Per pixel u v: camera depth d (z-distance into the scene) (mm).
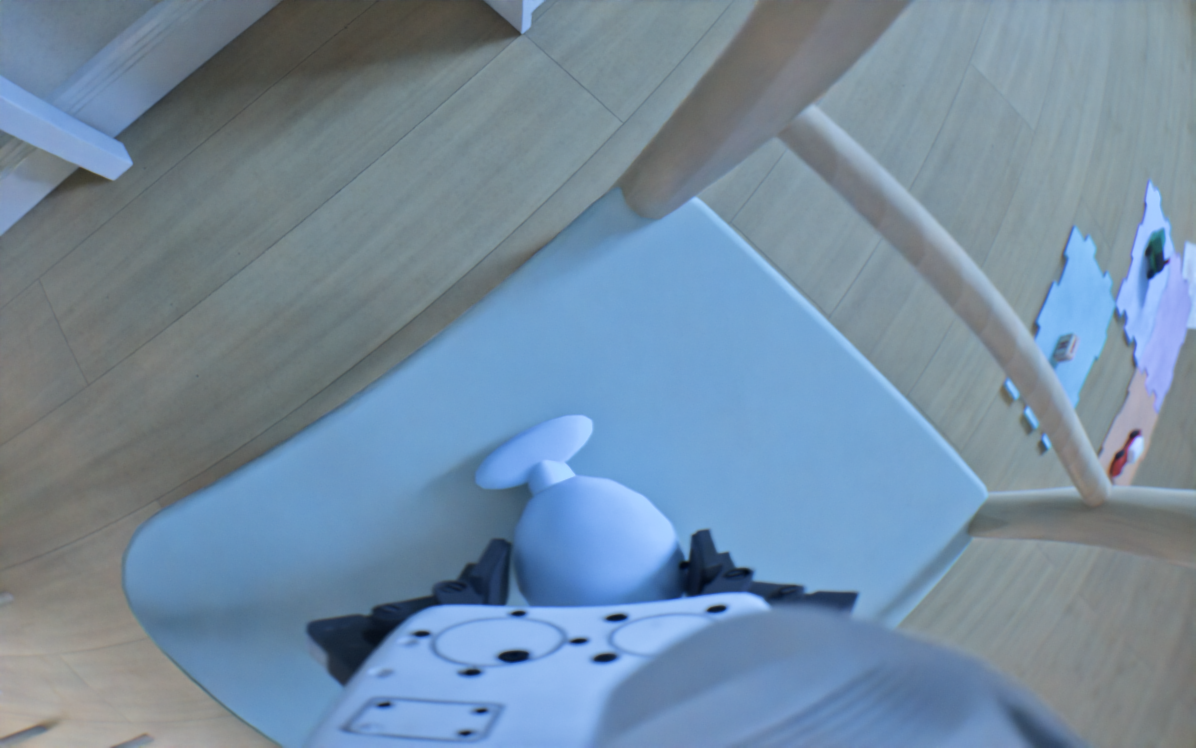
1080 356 282
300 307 655
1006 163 530
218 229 723
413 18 838
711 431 187
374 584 173
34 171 740
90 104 745
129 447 576
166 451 571
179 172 775
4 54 613
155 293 687
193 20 788
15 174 715
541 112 733
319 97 799
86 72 709
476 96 761
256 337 642
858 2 92
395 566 178
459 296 634
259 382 611
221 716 304
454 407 215
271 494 202
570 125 717
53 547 483
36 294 704
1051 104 537
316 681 139
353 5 867
